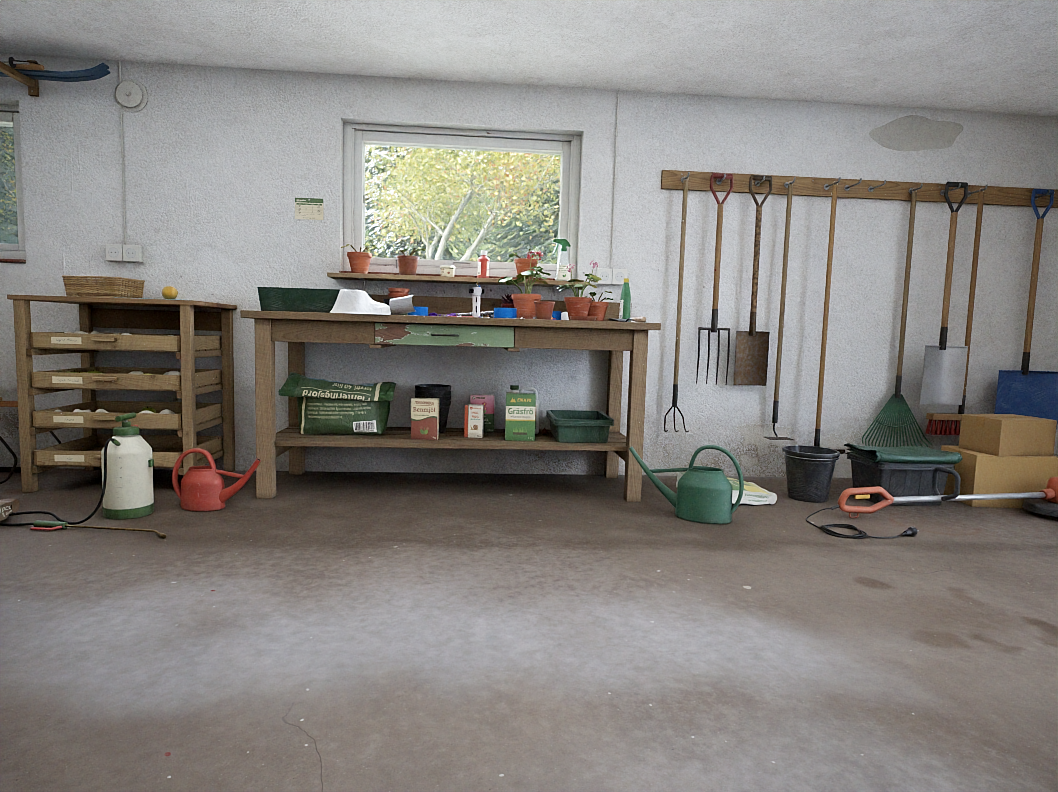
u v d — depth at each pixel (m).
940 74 3.271
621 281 3.673
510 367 3.712
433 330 3.054
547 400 3.747
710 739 1.322
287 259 3.559
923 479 3.269
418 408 3.238
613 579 2.177
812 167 3.735
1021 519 3.089
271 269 3.558
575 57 3.195
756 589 2.126
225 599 1.929
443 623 1.812
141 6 2.807
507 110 3.573
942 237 3.835
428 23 2.886
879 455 3.210
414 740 1.291
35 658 1.562
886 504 3.021
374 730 1.320
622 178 3.657
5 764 1.188
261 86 3.463
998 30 2.799
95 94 3.404
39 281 3.472
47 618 1.773
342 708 1.393
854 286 3.822
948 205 3.685
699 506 2.867
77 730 1.292
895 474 3.247
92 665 1.538
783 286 3.711
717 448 2.885
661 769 1.226
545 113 3.590
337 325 3.020
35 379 3.019
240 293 3.558
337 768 1.203
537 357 3.718
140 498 2.712
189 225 3.503
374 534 2.581
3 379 3.506
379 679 1.513
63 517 2.685
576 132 3.652
